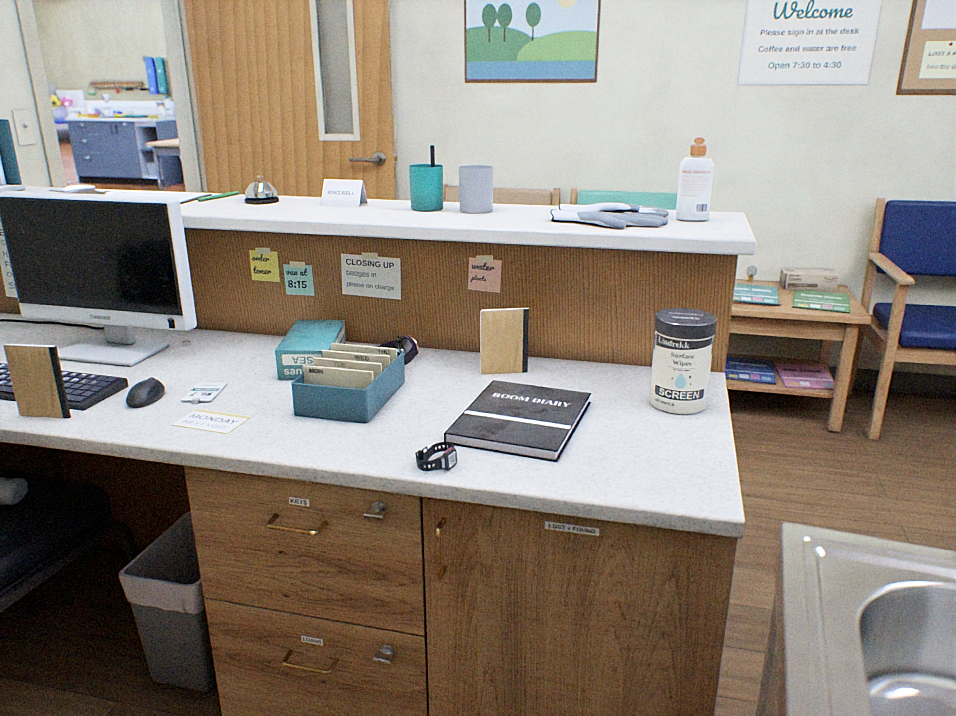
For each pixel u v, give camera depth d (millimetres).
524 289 1757
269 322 1956
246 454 1352
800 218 3362
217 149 3676
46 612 2105
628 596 1272
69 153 14159
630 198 3412
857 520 2516
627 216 1613
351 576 1405
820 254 3392
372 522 1351
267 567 1449
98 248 1736
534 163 3566
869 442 3041
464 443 1377
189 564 1985
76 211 1717
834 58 3121
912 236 3166
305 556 1416
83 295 1791
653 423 1463
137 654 1951
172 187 9912
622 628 1296
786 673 720
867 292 3277
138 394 1538
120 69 10150
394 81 3598
